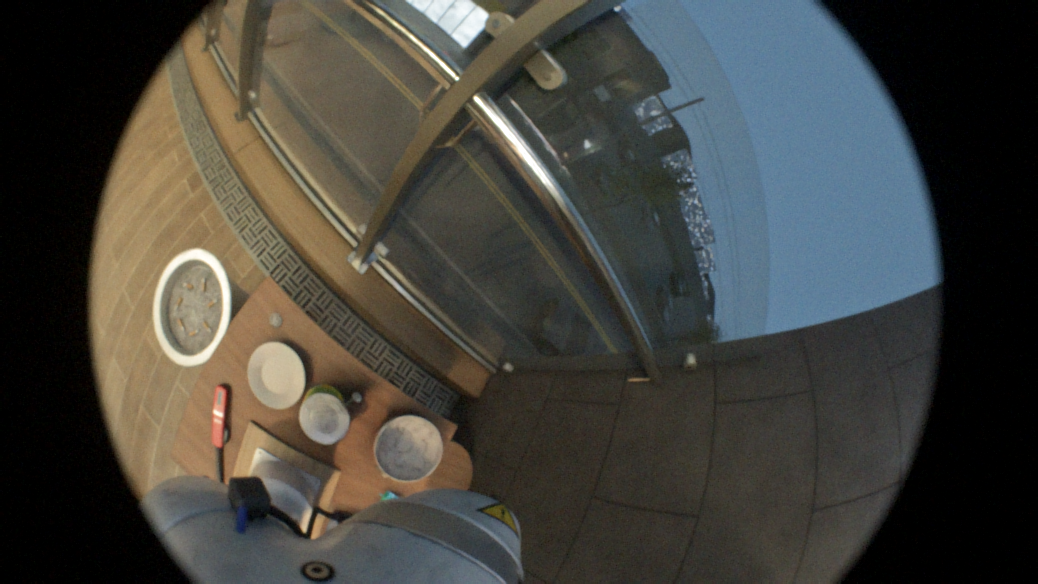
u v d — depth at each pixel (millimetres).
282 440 233
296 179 627
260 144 495
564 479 596
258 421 210
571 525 467
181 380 261
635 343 526
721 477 324
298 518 148
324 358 328
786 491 172
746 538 169
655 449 498
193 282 194
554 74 234
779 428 282
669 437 494
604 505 465
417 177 472
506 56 199
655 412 574
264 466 174
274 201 587
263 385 230
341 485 281
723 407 438
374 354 991
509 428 887
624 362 772
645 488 436
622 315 477
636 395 656
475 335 1304
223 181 457
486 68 218
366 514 50
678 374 601
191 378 309
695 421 472
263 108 489
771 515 163
